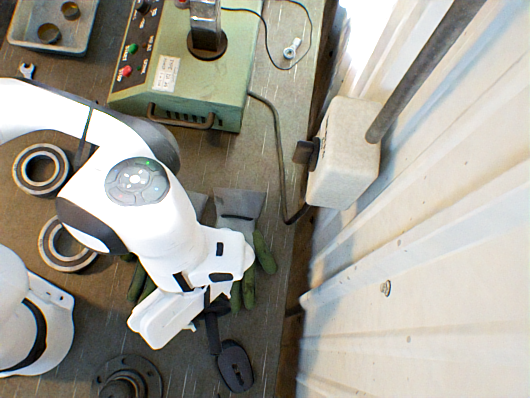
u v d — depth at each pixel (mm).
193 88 916
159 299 645
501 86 315
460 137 372
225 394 892
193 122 942
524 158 282
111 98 976
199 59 932
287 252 975
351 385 569
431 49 361
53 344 838
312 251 1042
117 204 498
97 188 528
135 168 519
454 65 400
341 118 532
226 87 922
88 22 1046
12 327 691
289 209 1000
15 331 694
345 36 1064
